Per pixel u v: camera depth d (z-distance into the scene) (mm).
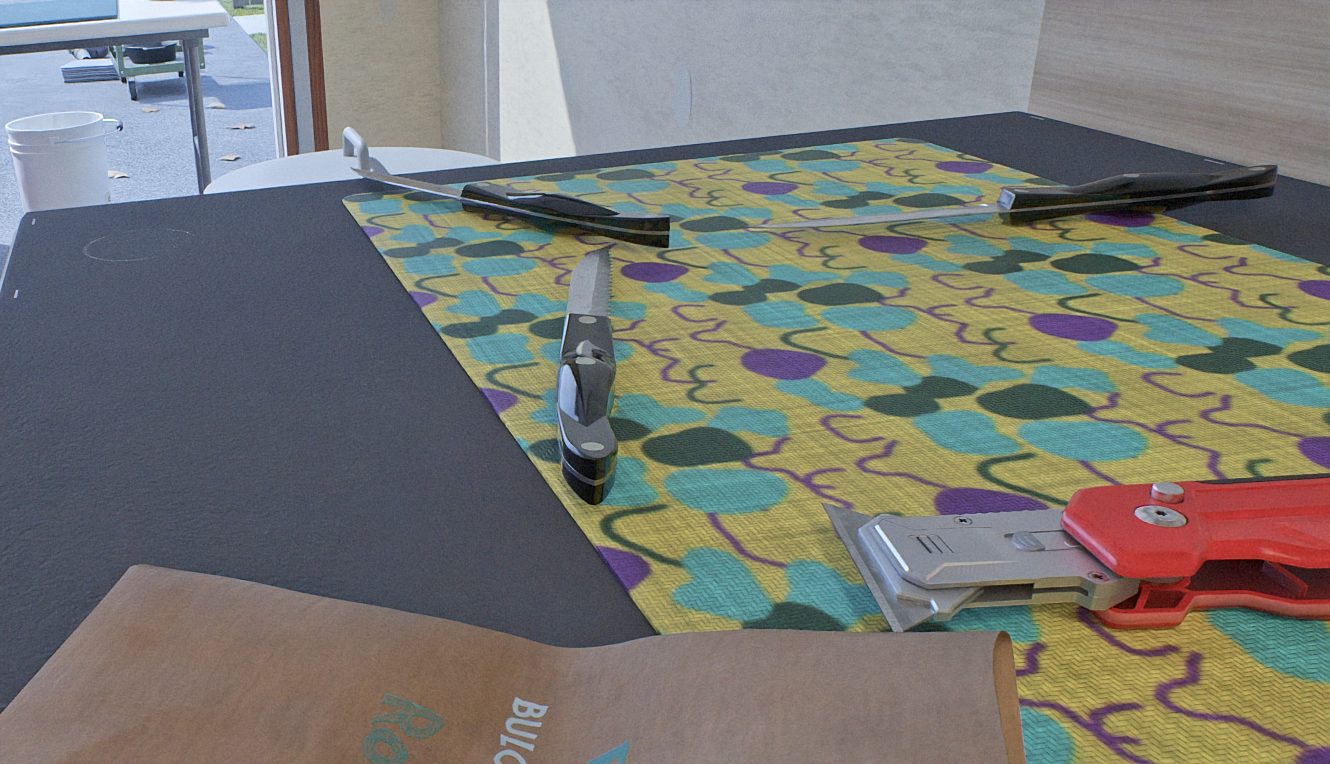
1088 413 385
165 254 630
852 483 354
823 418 395
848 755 195
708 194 658
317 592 324
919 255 540
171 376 473
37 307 563
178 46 7011
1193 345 429
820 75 1110
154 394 457
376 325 511
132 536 358
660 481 362
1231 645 274
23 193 3810
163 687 262
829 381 421
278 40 2427
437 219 648
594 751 248
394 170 1821
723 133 1310
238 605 292
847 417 394
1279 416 375
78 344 513
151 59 6622
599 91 1648
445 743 253
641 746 233
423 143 2560
